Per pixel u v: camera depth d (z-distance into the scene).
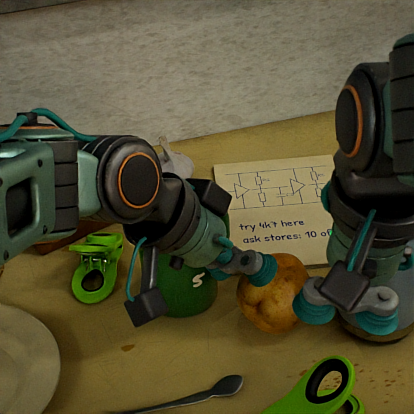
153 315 0.726
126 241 1.029
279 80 1.192
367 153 0.530
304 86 1.208
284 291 0.853
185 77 1.152
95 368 0.871
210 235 0.785
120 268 0.991
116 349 0.890
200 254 0.788
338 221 0.596
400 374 0.841
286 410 0.779
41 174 0.611
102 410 0.828
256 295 0.859
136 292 0.957
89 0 1.060
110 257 0.969
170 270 0.879
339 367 0.773
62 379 0.862
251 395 0.832
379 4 1.169
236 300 0.938
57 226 0.650
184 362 0.870
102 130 1.162
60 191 0.650
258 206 1.060
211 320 0.916
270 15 1.136
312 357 0.866
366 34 1.189
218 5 1.109
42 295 0.962
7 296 0.964
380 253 0.602
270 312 0.853
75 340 0.904
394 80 0.476
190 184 0.799
